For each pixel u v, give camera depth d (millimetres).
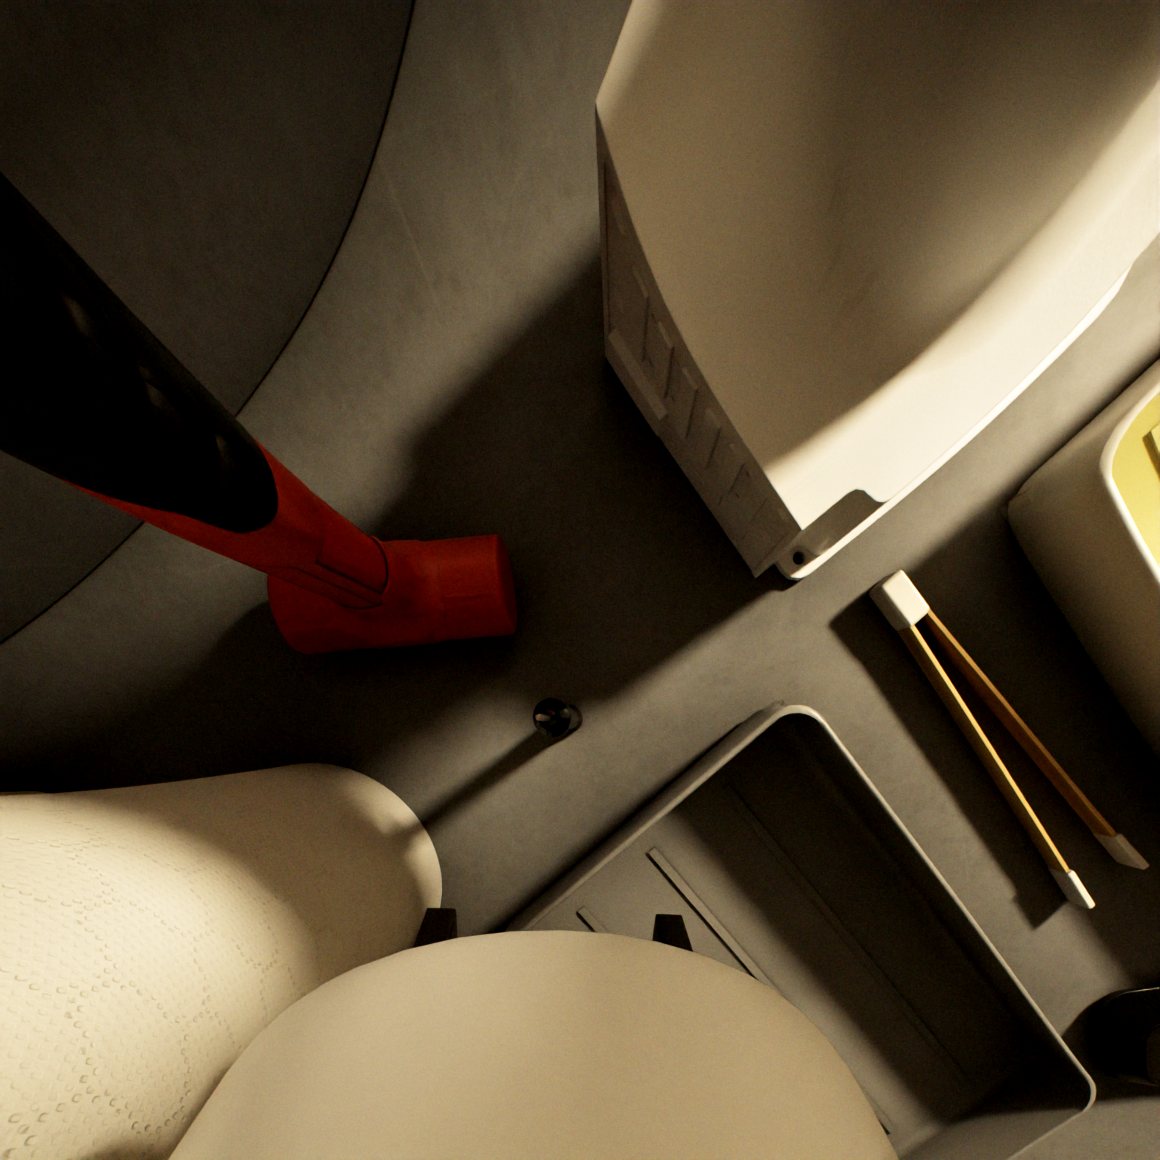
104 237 216
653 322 205
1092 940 324
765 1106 52
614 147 186
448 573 243
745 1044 58
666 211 188
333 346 258
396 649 285
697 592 280
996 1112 323
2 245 96
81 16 202
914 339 193
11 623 277
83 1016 112
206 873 158
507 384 260
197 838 167
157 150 215
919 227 174
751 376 196
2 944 110
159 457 111
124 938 126
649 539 275
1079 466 236
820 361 195
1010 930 322
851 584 280
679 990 62
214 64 216
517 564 277
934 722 296
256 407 262
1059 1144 354
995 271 188
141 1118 117
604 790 302
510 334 256
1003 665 290
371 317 256
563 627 283
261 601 279
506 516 272
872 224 178
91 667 286
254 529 138
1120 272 195
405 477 268
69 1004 111
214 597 279
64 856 133
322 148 236
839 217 183
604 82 185
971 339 195
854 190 178
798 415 198
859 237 181
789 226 189
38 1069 104
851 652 288
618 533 274
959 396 198
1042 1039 305
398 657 286
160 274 225
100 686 288
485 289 253
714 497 257
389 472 267
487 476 268
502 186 249
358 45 235
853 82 173
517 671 288
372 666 287
